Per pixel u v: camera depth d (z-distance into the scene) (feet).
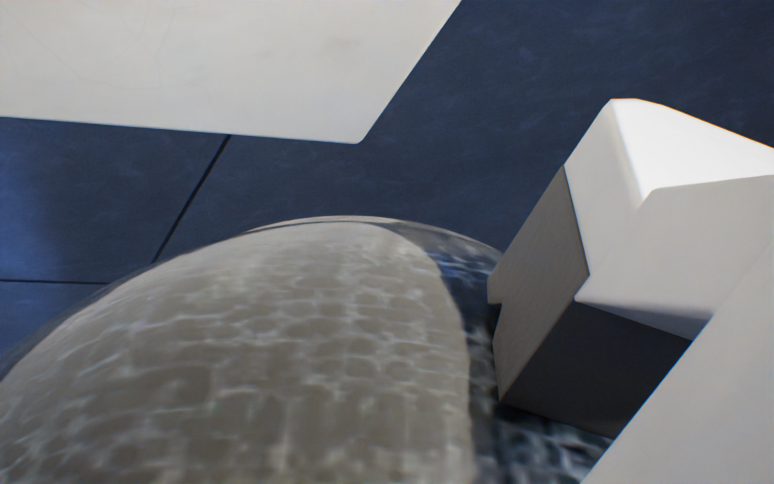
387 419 0.254
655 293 0.211
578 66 4.537
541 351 0.256
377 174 4.754
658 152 0.267
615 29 4.430
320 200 4.798
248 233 0.360
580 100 4.683
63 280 4.825
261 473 0.240
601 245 0.248
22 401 0.277
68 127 4.212
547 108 4.677
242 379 0.264
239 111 0.667
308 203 4.796
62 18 0.592
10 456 0.259
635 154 0.261
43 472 0.251
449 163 4.797
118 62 0.622
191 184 4.568
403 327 0.283
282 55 0.643
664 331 0.254
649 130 0.277
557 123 4.756
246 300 0.295
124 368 0.275
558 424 0.264
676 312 0.201
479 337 0.285
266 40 0.633
